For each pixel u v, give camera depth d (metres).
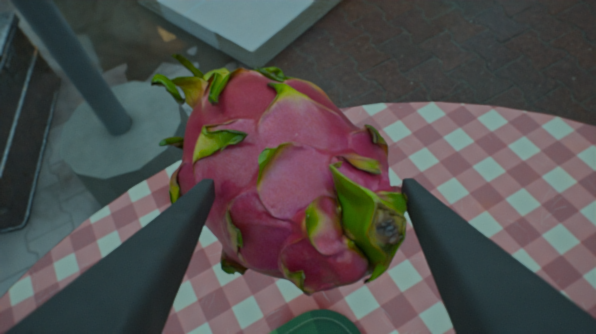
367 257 0.138
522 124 0.373
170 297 0.102
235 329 0.307
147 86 1.551
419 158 0.366
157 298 0.093
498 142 0.366
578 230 0.318
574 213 0.325
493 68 1.817
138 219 0.365
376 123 0.391
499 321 0.079
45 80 1.957
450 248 0.104
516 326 0.077
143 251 0.102
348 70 1.906
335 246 0.131
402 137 0.379
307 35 2.057
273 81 0.179
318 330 0.299
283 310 0.310
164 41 2.153
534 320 0.078
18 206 1.632
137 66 2.076
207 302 0.320
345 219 0.135
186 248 0.115
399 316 0.299
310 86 0.182
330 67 1.927
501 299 0.084
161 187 0.380
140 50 2.137
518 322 0.077
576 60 1.791
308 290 0.145
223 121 0.162
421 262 0.318
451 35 1.951
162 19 2.251
